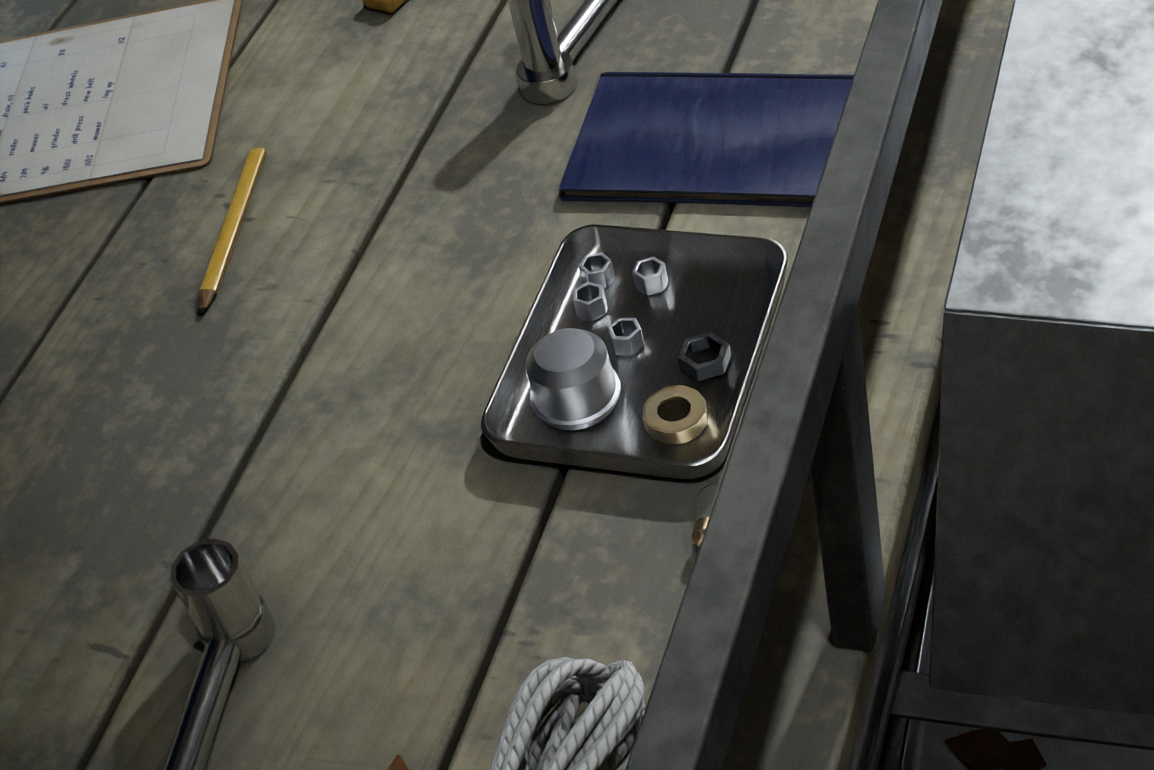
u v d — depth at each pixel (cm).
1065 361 91.5
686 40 135.0
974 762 141.6
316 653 98.3
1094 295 91.6
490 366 112.8
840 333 77.0
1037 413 93.0
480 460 107.2
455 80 136.1
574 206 122.9
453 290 118.5
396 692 95.7
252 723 95.4
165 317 120.7
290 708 95.8
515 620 98.1
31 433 114.3
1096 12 109.0
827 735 90.0
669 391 107.0
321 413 111.9
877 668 97.0
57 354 119.5
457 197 125.4
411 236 123.1
